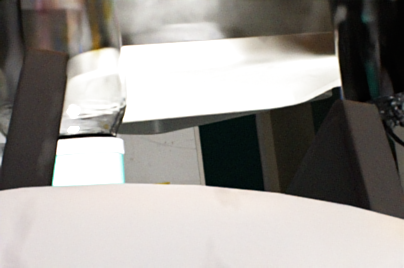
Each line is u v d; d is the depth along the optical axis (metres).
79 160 0.263
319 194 0.074
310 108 5.646
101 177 0.268
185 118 1.674
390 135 0.306
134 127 1.664
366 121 0.071
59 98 0.062
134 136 2.661
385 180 0.065
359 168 0.066
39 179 0.055
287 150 6.177
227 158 6.334
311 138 5.678
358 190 0.065
